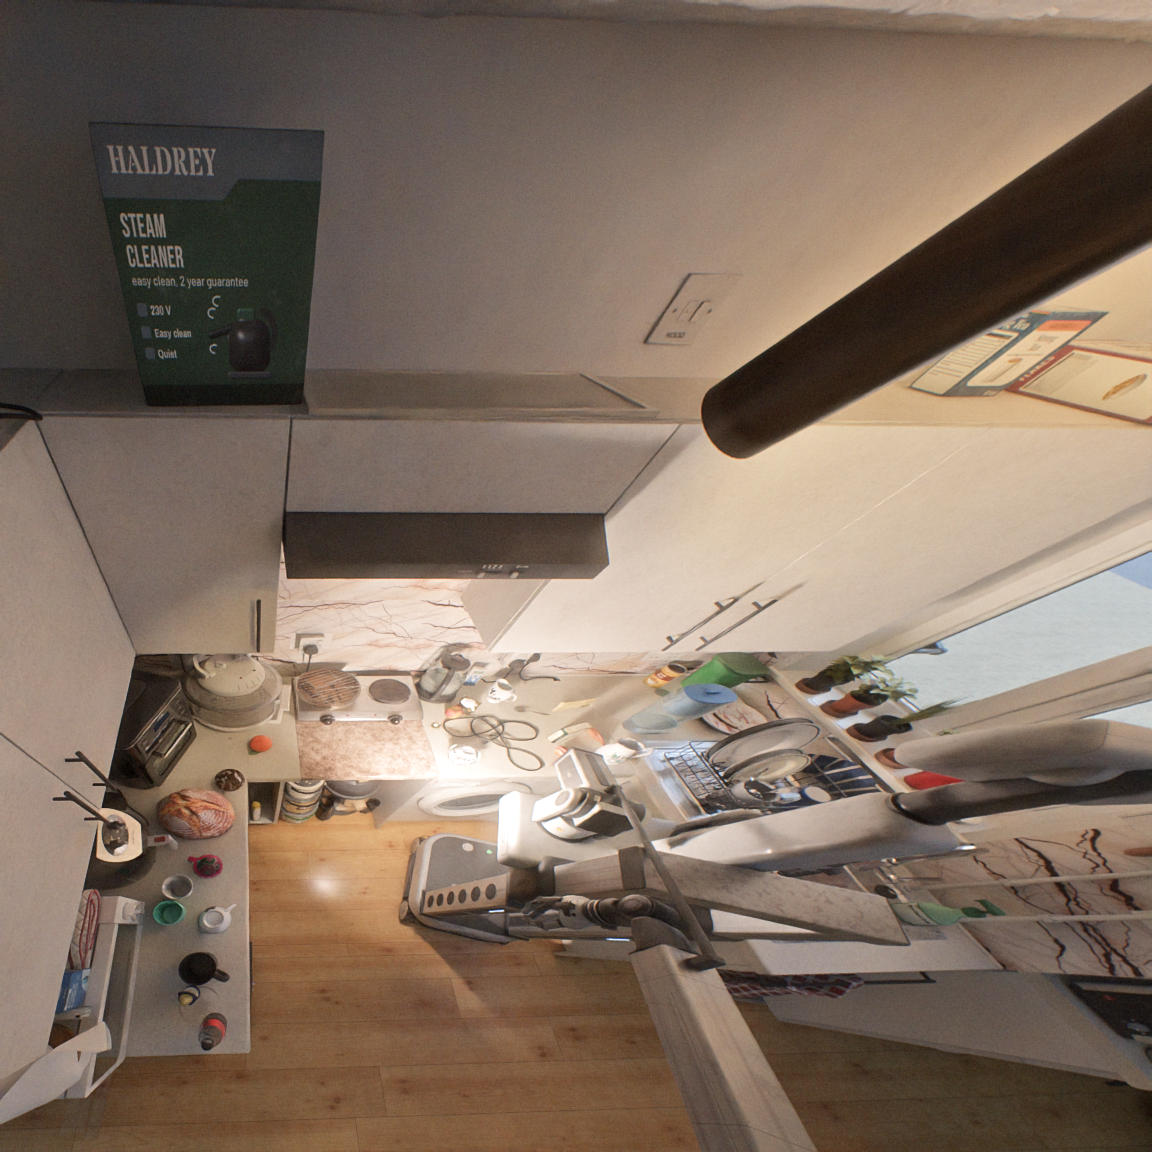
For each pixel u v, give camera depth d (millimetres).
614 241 613
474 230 600
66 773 672
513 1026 1689
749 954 1088
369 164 547
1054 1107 1563
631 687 1648
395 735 1486
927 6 410
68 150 532
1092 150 128
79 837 714
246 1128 1493
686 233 607
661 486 702
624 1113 1534
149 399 607
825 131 531
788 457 662
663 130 528
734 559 847
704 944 583
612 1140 1489
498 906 1171
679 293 661
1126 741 418
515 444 636
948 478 699
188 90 496
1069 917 943
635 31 469
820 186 570
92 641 794
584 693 1624
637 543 807
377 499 713
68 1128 1486
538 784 1666
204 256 483
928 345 168
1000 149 546
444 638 1451
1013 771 491
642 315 688
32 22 457
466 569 743
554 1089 1572
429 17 453
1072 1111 1557
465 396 656
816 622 1033
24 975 539
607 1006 1736
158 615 964
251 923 1911
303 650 1458
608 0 407
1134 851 857
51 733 624
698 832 851
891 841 578
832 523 774
